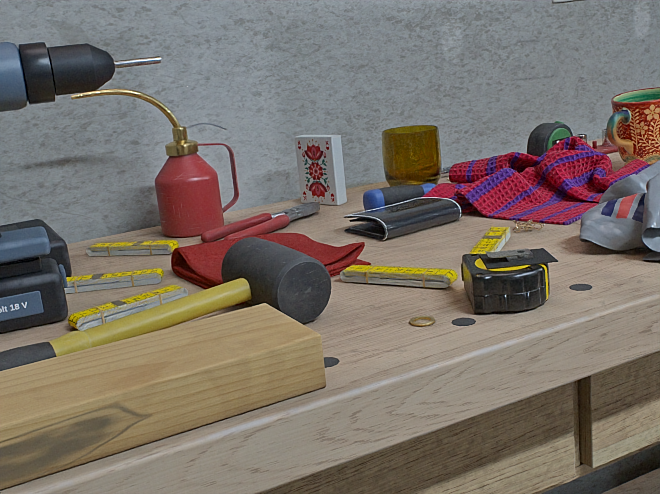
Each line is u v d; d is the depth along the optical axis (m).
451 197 1.067
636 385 0.759
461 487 0.684
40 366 0.544
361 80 1.247
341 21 1.215
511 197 0.991
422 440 0.657
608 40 1.454
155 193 1.134
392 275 0.755
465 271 0.699
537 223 0.898
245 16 1.148
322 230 0.993
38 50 0.717
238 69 1.157
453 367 0.586
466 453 0.680
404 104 1.288
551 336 0.624
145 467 0.493
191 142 1.025
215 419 0.524
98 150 1.089
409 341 0.625
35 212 1.066
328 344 0.636
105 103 1.083
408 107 1.293
